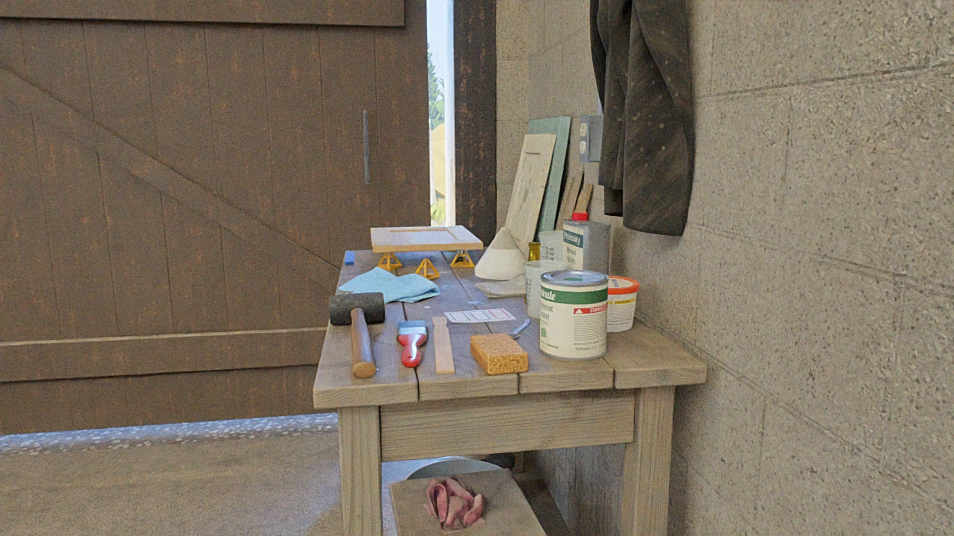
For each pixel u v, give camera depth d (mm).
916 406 641
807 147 788
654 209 1106
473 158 2168
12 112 2211
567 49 1720
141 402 2465
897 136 653
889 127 662
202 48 2268
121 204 2321
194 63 2273
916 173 631
